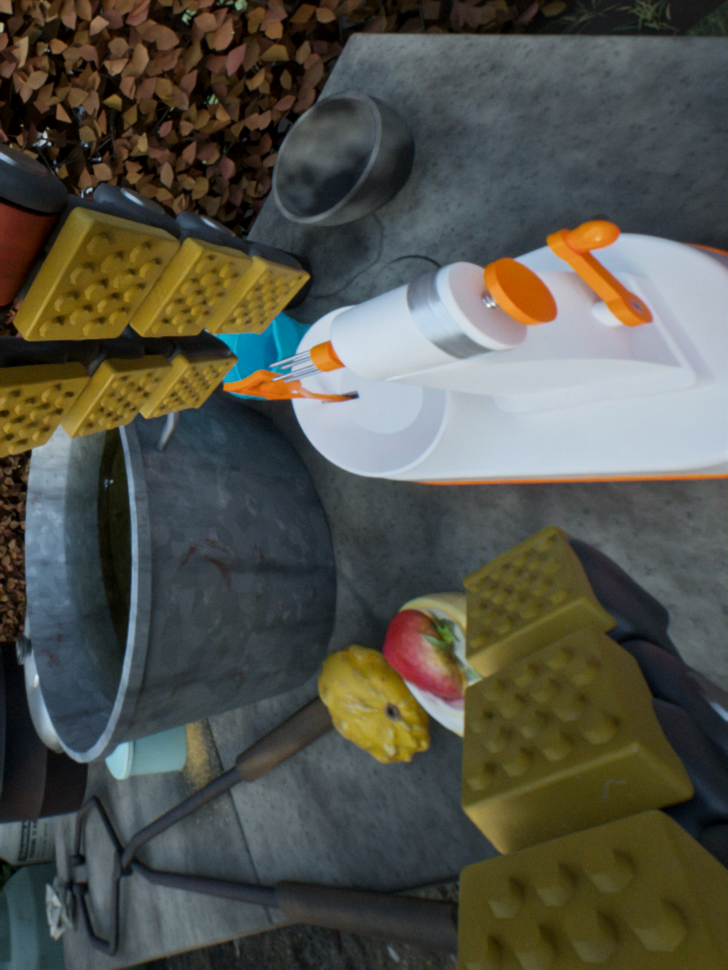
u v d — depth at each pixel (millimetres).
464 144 350
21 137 698
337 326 244
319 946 856
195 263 66
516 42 326
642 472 215
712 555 214
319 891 356
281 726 411
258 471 417
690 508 222
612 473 224
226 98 690
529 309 177
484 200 330
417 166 384
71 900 778
